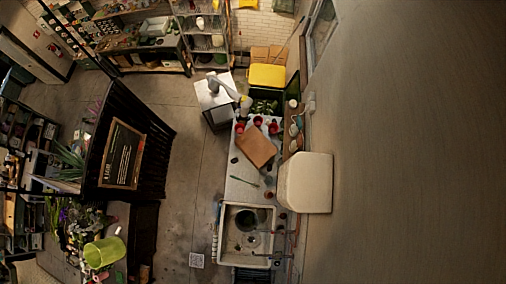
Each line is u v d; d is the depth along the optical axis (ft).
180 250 7.670
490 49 0.526
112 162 4.454
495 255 0.389
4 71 0.431
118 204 5.468
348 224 2.305
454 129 0.911
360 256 1.841
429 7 0.995
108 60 8.423
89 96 9.690
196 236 7.927
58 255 6.546
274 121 6.481
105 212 5.323
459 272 0.593
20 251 4.901
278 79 7.973
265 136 6.375
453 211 0.820
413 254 1.084
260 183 5.927
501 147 0.509
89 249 3.975
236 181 5.908
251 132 5.845
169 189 8.475
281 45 9.706
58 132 8.834
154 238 7.325
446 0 0.784
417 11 1.158
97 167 3.879
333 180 3.044
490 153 0.590
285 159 4.851
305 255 3.741
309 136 4.656
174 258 7.526
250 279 6.792
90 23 7.239
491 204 0.525
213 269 7.510
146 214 6.763
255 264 5.229
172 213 8.158
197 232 7.986
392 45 1.636
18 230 4.494
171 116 9.536
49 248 6.542
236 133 6.356
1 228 3.878
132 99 5.322
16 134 5.747
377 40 1.918
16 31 4.284
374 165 1.950
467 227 0.664
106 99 4.070
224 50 8.703
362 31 2.264
